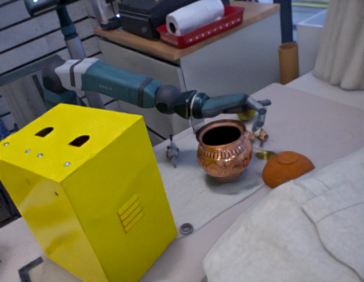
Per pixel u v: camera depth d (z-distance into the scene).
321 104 1.088
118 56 1.800
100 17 1.945
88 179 0.599
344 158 0.635
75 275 0.809
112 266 0.683
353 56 1.110
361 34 1.070
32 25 1.929
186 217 0.863
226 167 0.843
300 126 1.029
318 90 1.213
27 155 0.660
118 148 0.635
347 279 0.467
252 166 0.947
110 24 1.780
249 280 0.555
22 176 0.656
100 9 1.930
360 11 1.045
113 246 0.674
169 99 0.918
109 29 1.822
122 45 1.995
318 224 0.541
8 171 0.691
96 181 0.613
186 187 0.951
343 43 1.111
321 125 1.006
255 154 0.980
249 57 1.442
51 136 0.700
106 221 0.648
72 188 0.578
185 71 1.338
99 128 0.671
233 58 1.410
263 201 0.643
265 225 0.596
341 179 0.583
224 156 0.836
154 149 1.143
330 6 1.164
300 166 0.831
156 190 0.736
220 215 0.839
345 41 1.104
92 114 0.730
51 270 0.847
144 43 1.473
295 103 1.131
